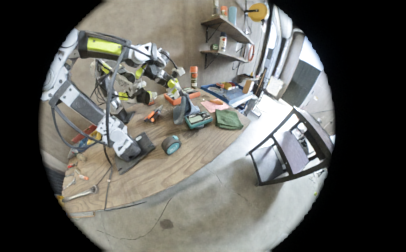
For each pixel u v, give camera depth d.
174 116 0.438
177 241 0.310
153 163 0.259
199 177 0.914
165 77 0.254
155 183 0.208
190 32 0.384
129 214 0.481
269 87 2.654
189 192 0.781
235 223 0.402
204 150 0.292
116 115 0.388
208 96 0.608
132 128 0.389
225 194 0.710
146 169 0.241
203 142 0.317
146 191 0.186
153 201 0.677
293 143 0.403
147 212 0.559
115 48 0.080
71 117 0.222
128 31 0.200
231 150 1.151
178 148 0.296
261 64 1.174
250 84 0.724
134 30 0.215
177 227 0.454
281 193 0.422
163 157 0.277
